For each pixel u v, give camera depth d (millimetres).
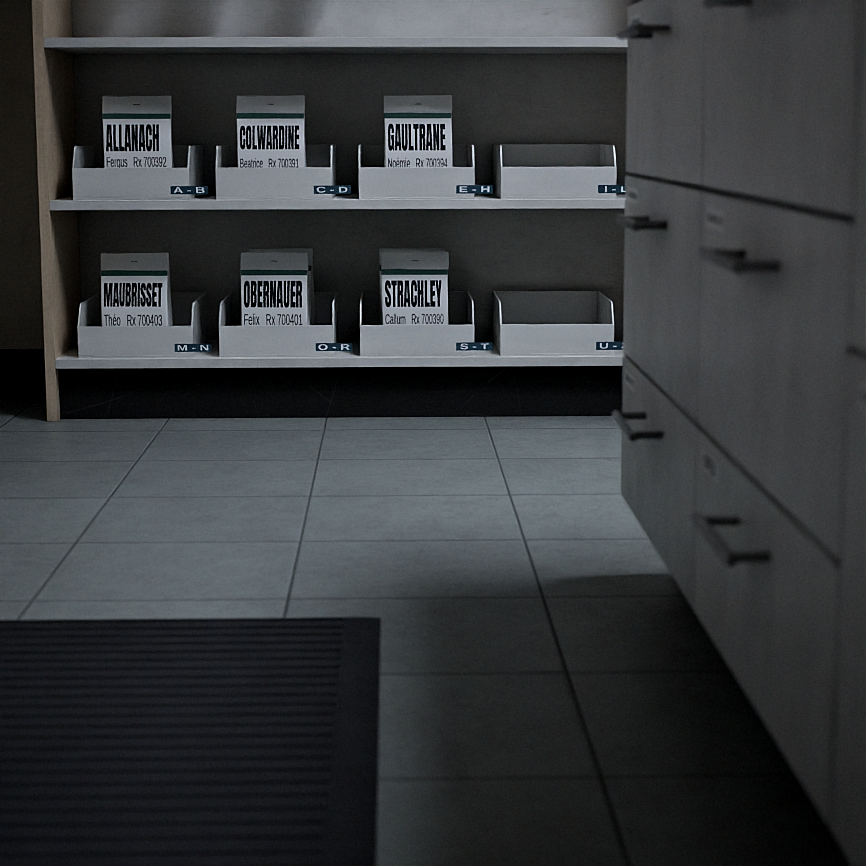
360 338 3479
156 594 2186
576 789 1542
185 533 2513
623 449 2236
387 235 3737
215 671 1840
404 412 3511
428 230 3737
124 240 3724
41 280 3747
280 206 3407
